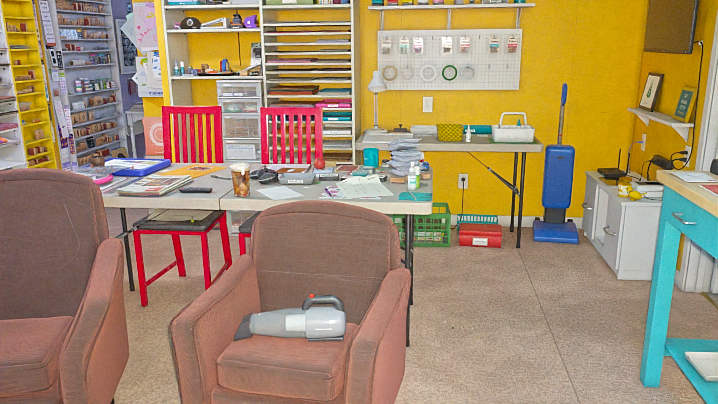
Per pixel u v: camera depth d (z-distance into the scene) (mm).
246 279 2224
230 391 1932
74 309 2285
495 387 2460
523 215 4548
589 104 4273
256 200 2543
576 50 4187
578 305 3207
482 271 3692
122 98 5890
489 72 4274
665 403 2340
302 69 4241
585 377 2525
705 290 3350
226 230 3483
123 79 5901
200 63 4540
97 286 1950
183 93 4450
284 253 2265
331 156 4297
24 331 2081
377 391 1798
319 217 2234
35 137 4524
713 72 3052
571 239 4163
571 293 3359
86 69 5254
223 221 3464
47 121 4605
